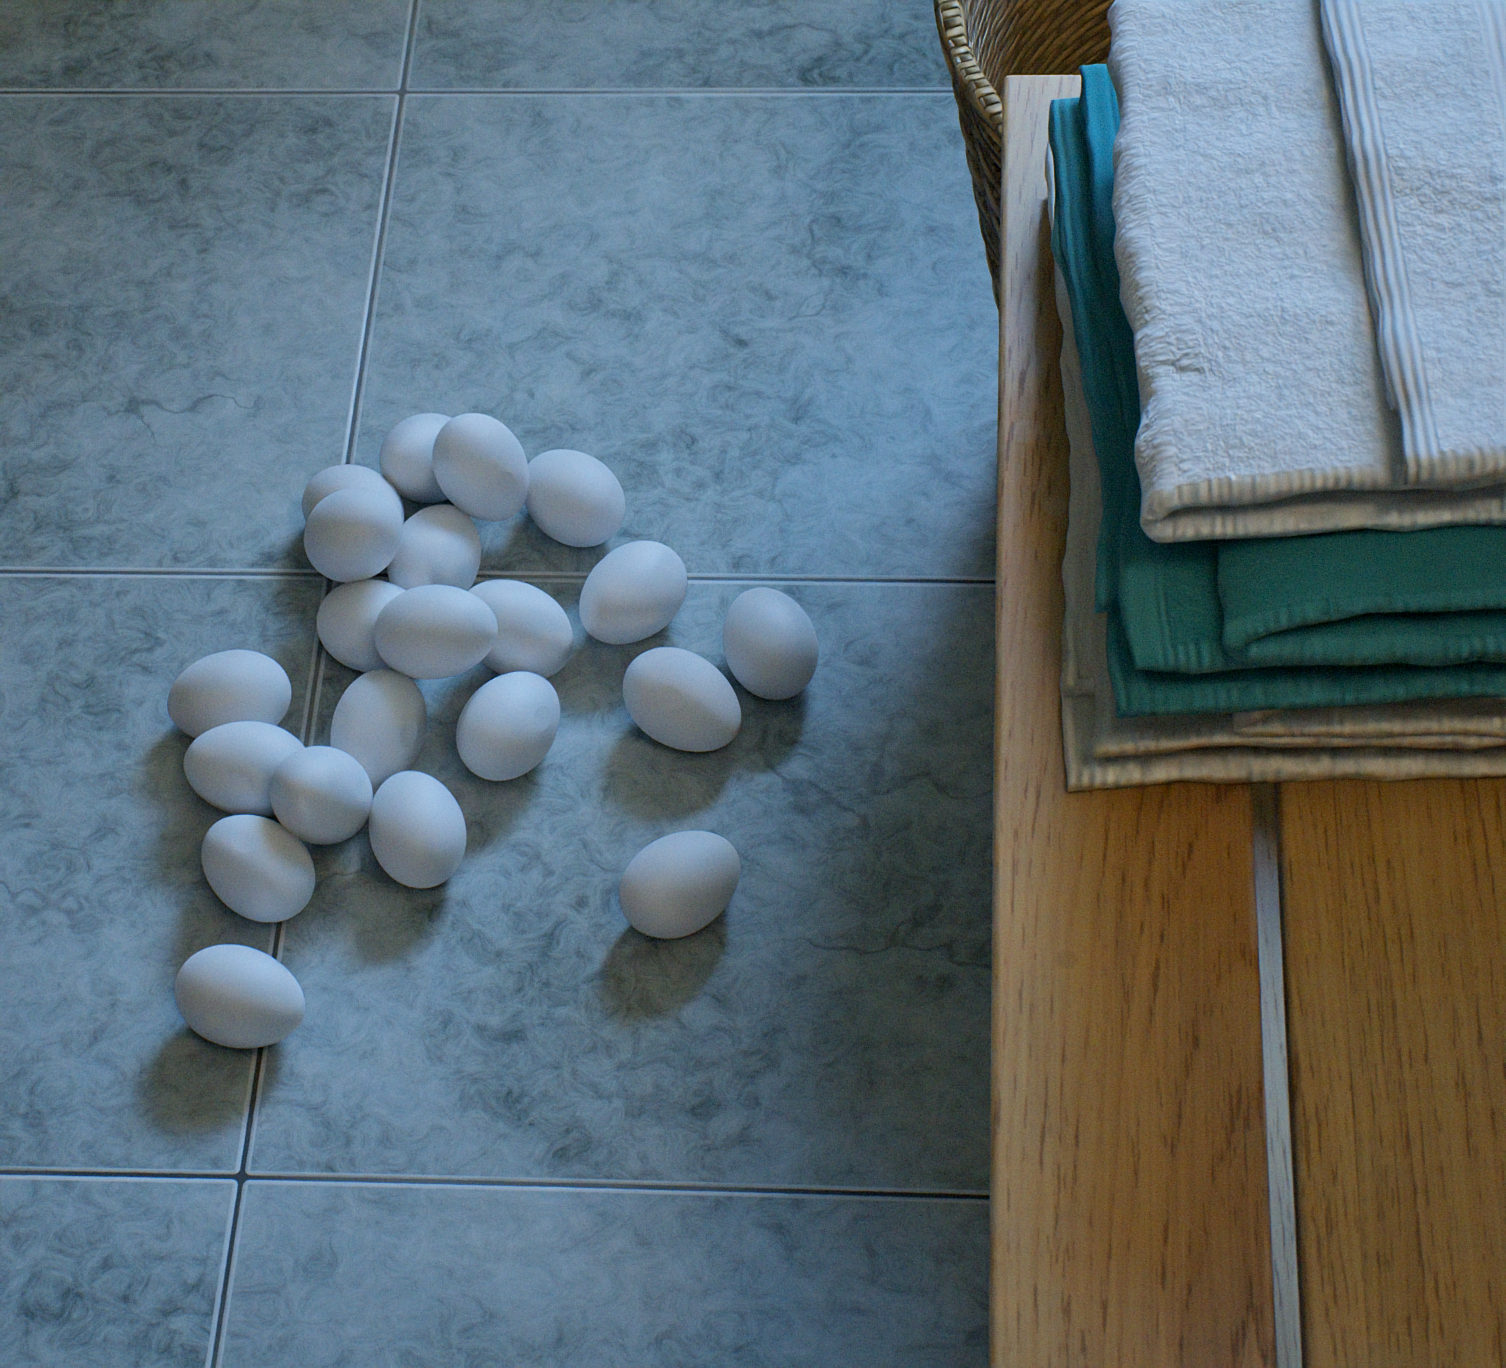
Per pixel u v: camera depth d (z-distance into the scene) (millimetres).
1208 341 1446
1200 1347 1341
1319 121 1514
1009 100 1717
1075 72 2171
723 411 2245
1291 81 1528
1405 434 1398
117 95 2440
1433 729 1456
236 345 2302
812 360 2265
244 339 2304
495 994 2010
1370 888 1451
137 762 2117
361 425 2257
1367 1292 1350
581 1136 1955
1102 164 1578
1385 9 1534
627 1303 1897
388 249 2342
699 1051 1981
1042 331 1631
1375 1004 1420
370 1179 1948
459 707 2126
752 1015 1992
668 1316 1891
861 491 2201
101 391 2286
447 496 2164
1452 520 1419
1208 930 1444
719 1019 1992
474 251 2336
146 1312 1912
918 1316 1883
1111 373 1527
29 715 2142
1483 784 1477
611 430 2242
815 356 2266
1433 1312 1344
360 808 2038
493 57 2439
